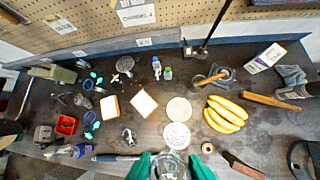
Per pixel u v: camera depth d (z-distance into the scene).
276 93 0.362
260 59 0.339
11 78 0.965
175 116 0.353
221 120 0.325
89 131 0.476
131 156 0.392
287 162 0.299
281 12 0.294
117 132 0.449
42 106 0.586
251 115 0.367
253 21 0.357
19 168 1.473
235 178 0.321
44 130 0.515
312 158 0.258
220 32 0.428
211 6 0.297
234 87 0.409
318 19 0.315
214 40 0.454
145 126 0.435
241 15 0.321
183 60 0.489
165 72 0.410
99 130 0.468
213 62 0.441
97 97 0.521
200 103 0.419
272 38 0.414
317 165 0.245
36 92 0.635
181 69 0.477
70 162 0.449
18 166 1.488
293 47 0.403
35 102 0.610
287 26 0.364
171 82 0.469
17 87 0.702
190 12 0.323
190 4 0.295
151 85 0.483
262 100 0.337
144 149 0.408
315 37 0.407
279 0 0.199
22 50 0.507
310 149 0.264
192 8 0.308
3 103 0.760
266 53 0.337
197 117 0.406
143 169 0.077
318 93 0.241
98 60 0.594
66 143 0.481
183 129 0.386
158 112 0.441
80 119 0.504
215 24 0.294
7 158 1.572
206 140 0.375
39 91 0.631
